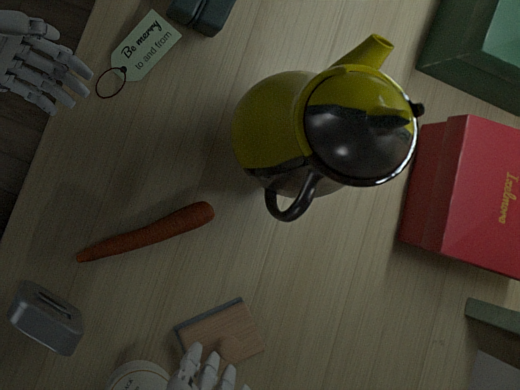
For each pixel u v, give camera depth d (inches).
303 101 15.69
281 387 21.35
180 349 21.59
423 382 21.38
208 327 20.91
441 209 20.12
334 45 23.75
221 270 22.11
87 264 22.16
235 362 19.72
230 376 18.30
